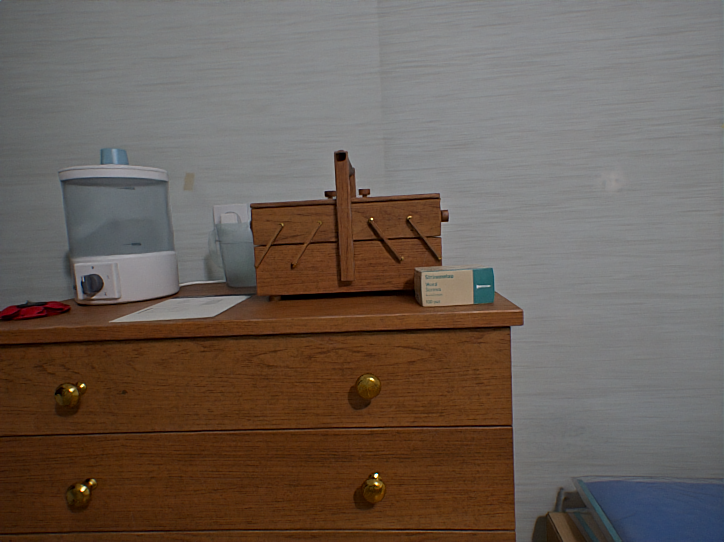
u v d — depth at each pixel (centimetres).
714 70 95.2
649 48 95.6
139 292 79.1
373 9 98.7
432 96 99.8
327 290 70.5
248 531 63.9
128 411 63.1
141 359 62.1
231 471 63.0
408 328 57.7
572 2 95.7
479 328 58.2
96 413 63.5
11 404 64.2
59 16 103.9
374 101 100.9
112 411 63.3
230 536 64.1
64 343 62.7
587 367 104.0
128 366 62.3
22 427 64.5
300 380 60.8
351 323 58.1
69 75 105.3
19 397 64.0
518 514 109.2
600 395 104.5
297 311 62.8
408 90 100.1
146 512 64.6
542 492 108.1
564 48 96.8
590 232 100.6
